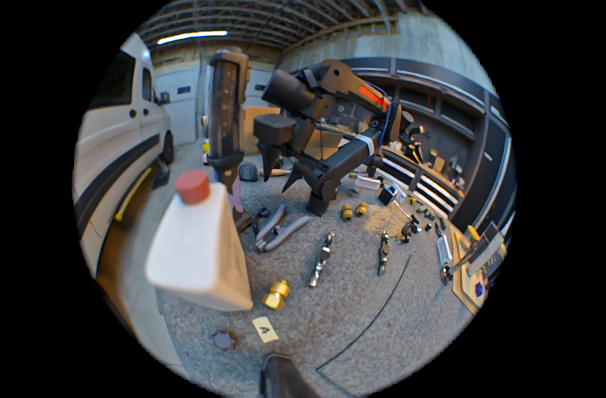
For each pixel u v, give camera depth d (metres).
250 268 0.197
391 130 0.257
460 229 0.499
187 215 0.081
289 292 0.169
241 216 0.254
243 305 0.096
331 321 0.121
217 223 0.084
